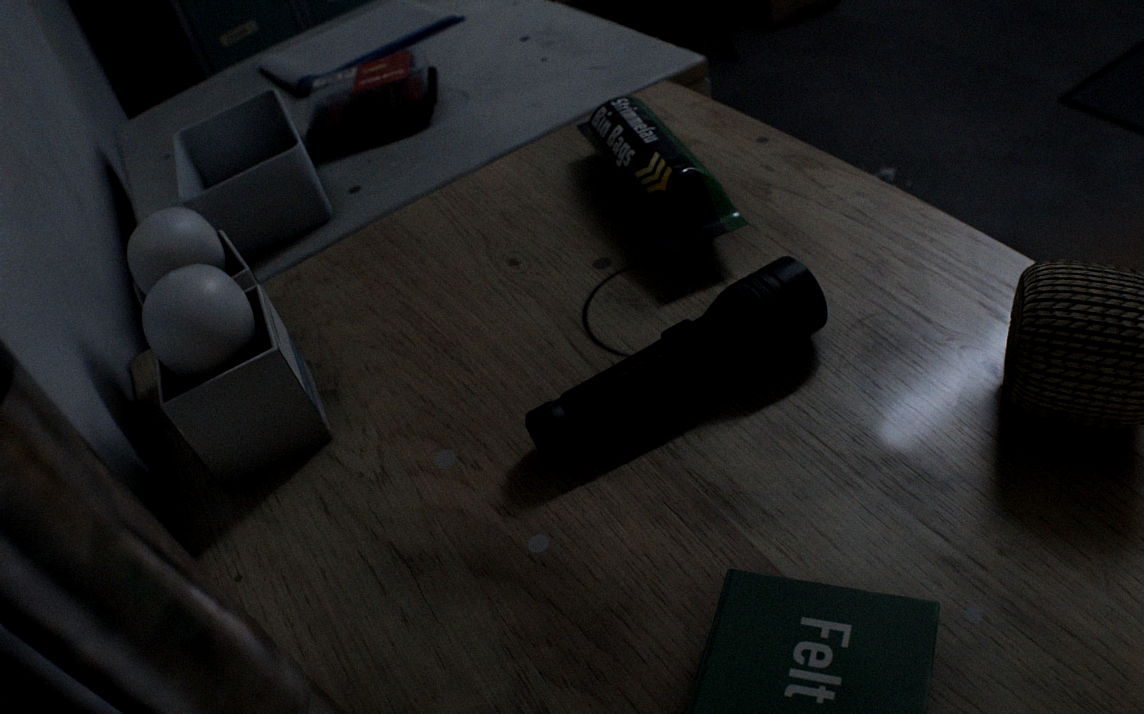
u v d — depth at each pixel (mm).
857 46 2519
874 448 379
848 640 289
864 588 330
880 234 488
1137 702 264
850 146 2105
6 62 640
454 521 402
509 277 534
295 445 452
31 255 455
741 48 2656
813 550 348
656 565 361
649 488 392
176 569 206
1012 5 2568
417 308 532
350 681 349
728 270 493
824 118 2231
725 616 308
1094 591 300
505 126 733
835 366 421
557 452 398
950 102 2174
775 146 581
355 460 446
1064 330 319
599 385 403
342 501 427
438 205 619
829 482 371
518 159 643
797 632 296
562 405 402
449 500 413
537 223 572
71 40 1317
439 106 797
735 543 360
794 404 409
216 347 402
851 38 2569
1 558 157
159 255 447
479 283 536
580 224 560
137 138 962
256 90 967
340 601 382
